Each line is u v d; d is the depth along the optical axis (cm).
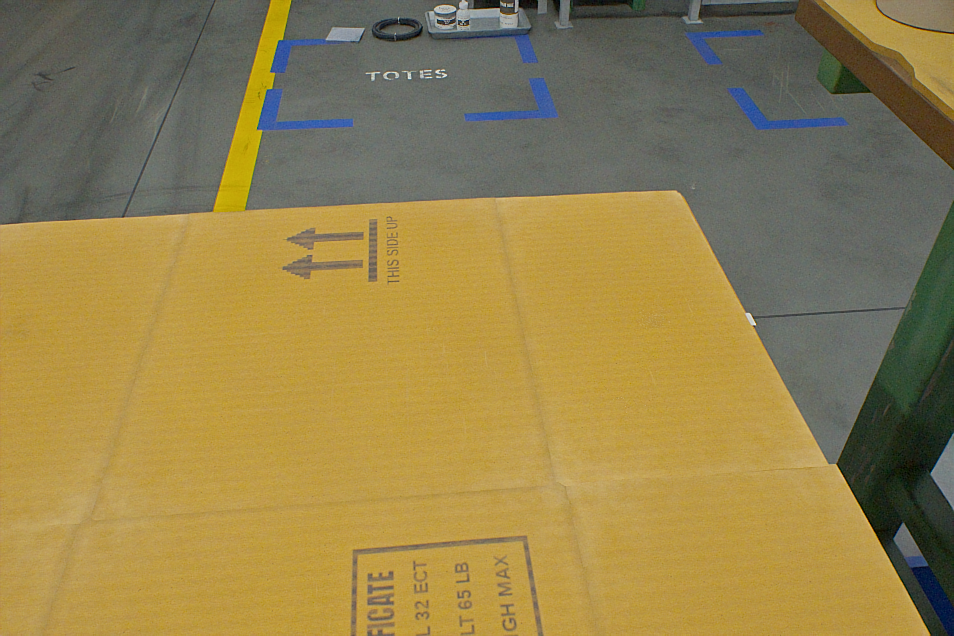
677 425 45.7
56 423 45.9
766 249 185.0
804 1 58.0
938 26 50.8
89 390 48.0
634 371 49.1
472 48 272.7
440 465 43.5
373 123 231.9
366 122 232.4
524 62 263.8
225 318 53.0
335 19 292.8
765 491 42.2
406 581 38.2
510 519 40.8
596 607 37.2
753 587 38.0
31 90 248.7
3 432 45.4
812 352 158.9
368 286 55.6
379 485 42.5
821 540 39.9
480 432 45.3
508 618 36.7
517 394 47.6
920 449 64.6
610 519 40.8
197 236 60.5
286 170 212.1
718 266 58.5
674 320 52.9
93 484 42.6
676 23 289.4
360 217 62.4
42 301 54.5
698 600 37.5
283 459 43.9
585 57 266.9
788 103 241.2
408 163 214.7
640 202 64.2
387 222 61.9
